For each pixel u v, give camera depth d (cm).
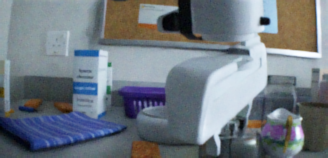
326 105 43.4
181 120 24.2
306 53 87.0
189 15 27.2
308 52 87.7
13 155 31.4
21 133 36.6
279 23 87.0
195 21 27.1
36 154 33.7
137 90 80.9
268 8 86.4
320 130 37.9
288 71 88.8
